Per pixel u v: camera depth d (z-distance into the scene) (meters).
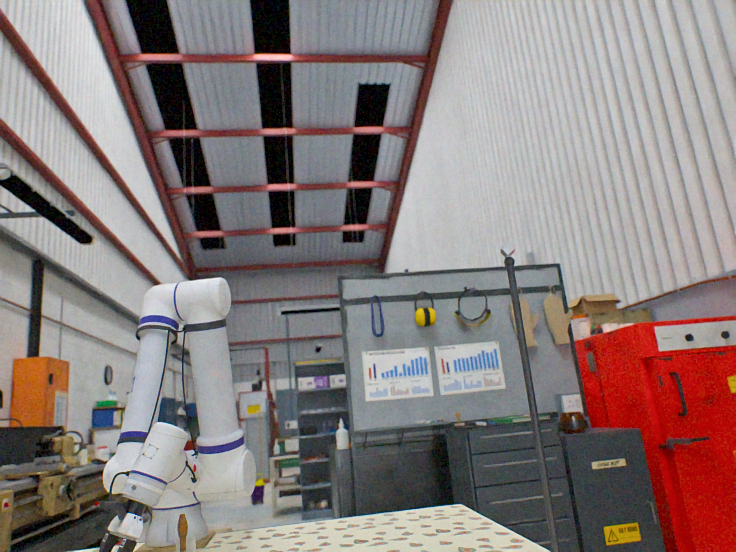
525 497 2.617
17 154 6.244
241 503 8.149
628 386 3.245
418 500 3.307
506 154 7.646
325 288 17.768
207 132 11.898
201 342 1.815
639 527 2.810
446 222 10.664
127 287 10.217
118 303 8.994
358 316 3.405
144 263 11.537
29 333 6.199
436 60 10.630
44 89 7.129
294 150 12.888
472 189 9.104
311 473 6.819
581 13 5.589
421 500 3.309
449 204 10.404
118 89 10.406
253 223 15.204
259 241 16.030
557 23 6.116
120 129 10.386
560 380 3.466
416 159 12.761
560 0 5.996
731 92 3.801
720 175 3.938
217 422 1.822
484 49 8.226
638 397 3.157
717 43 3.897
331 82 11.211
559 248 6.356
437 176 11.098
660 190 4.572
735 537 2.879
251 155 12.810
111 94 9.920
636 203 4.892
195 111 11.443
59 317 7.054
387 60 10.705
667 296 4.518
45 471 3.960
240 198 14.176
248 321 17.154
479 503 2.583
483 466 2.604
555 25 6.119
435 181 11.264
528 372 1.312
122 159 10.416
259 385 13.358
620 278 5.217
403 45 10.633
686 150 4.253
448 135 10.281
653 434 3.044
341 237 16.448
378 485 3.299
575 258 5.979
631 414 3.232
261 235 15.770
